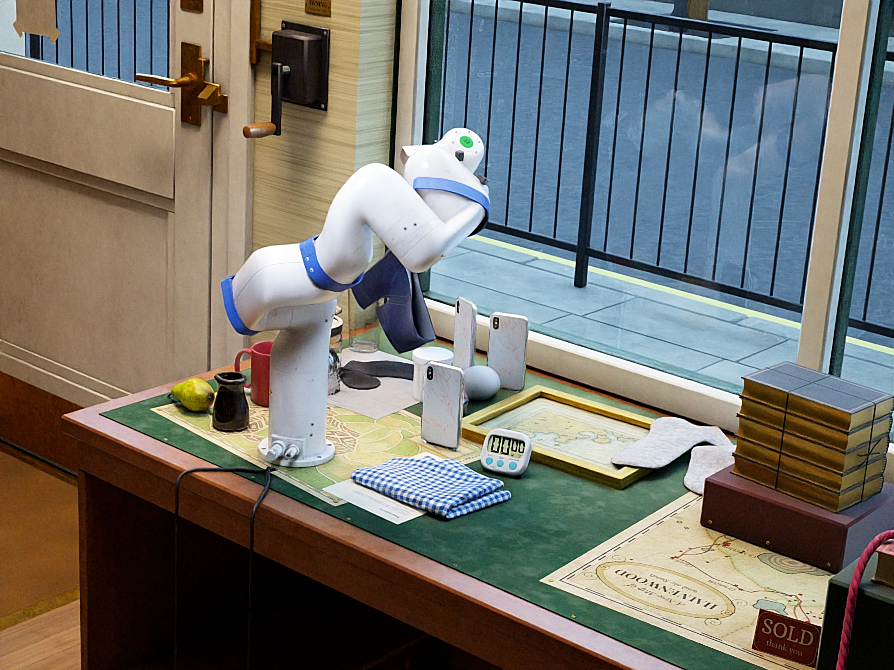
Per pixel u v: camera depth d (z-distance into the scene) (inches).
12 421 165.42
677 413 117.28
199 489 103.07
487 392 116.93
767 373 98.65
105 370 154.46
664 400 117.79
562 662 87.53
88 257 152.51
